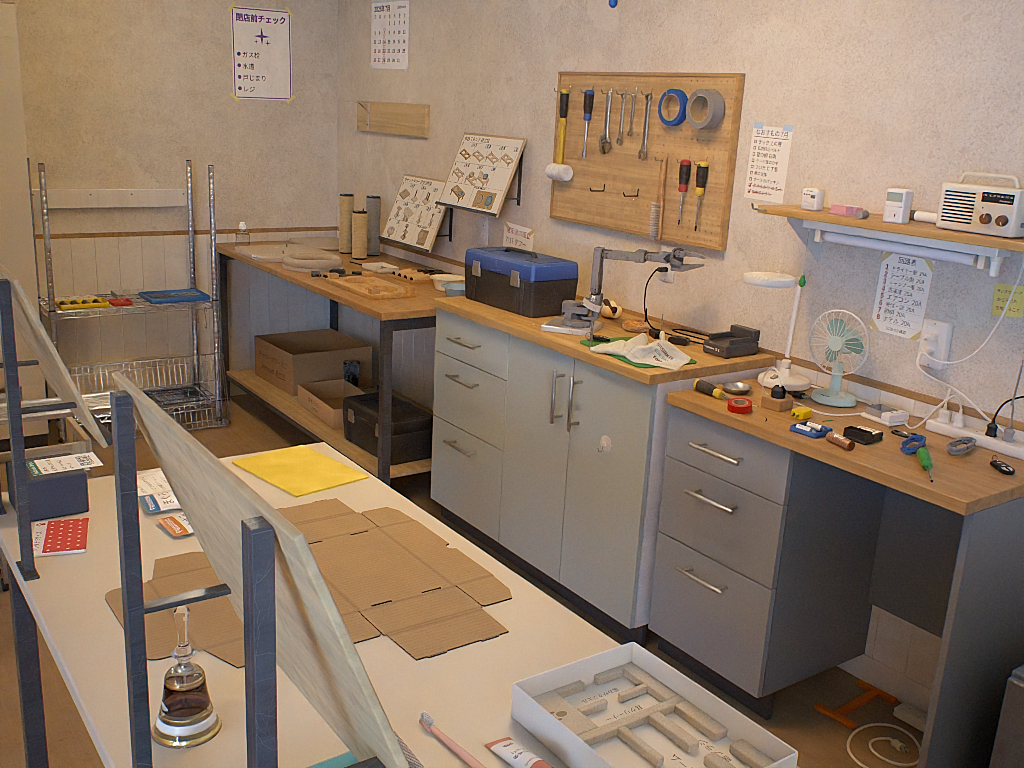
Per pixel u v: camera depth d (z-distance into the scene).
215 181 4.890
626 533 2.876
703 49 3.083
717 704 1.222
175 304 4.543
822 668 2.744
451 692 1.285
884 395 2.700
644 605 2.924
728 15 2.988
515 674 1.334
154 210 4.759
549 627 1.459
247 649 0.696
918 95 2.520
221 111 4.822
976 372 2.480
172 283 4.894
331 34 5.037
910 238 2.386
